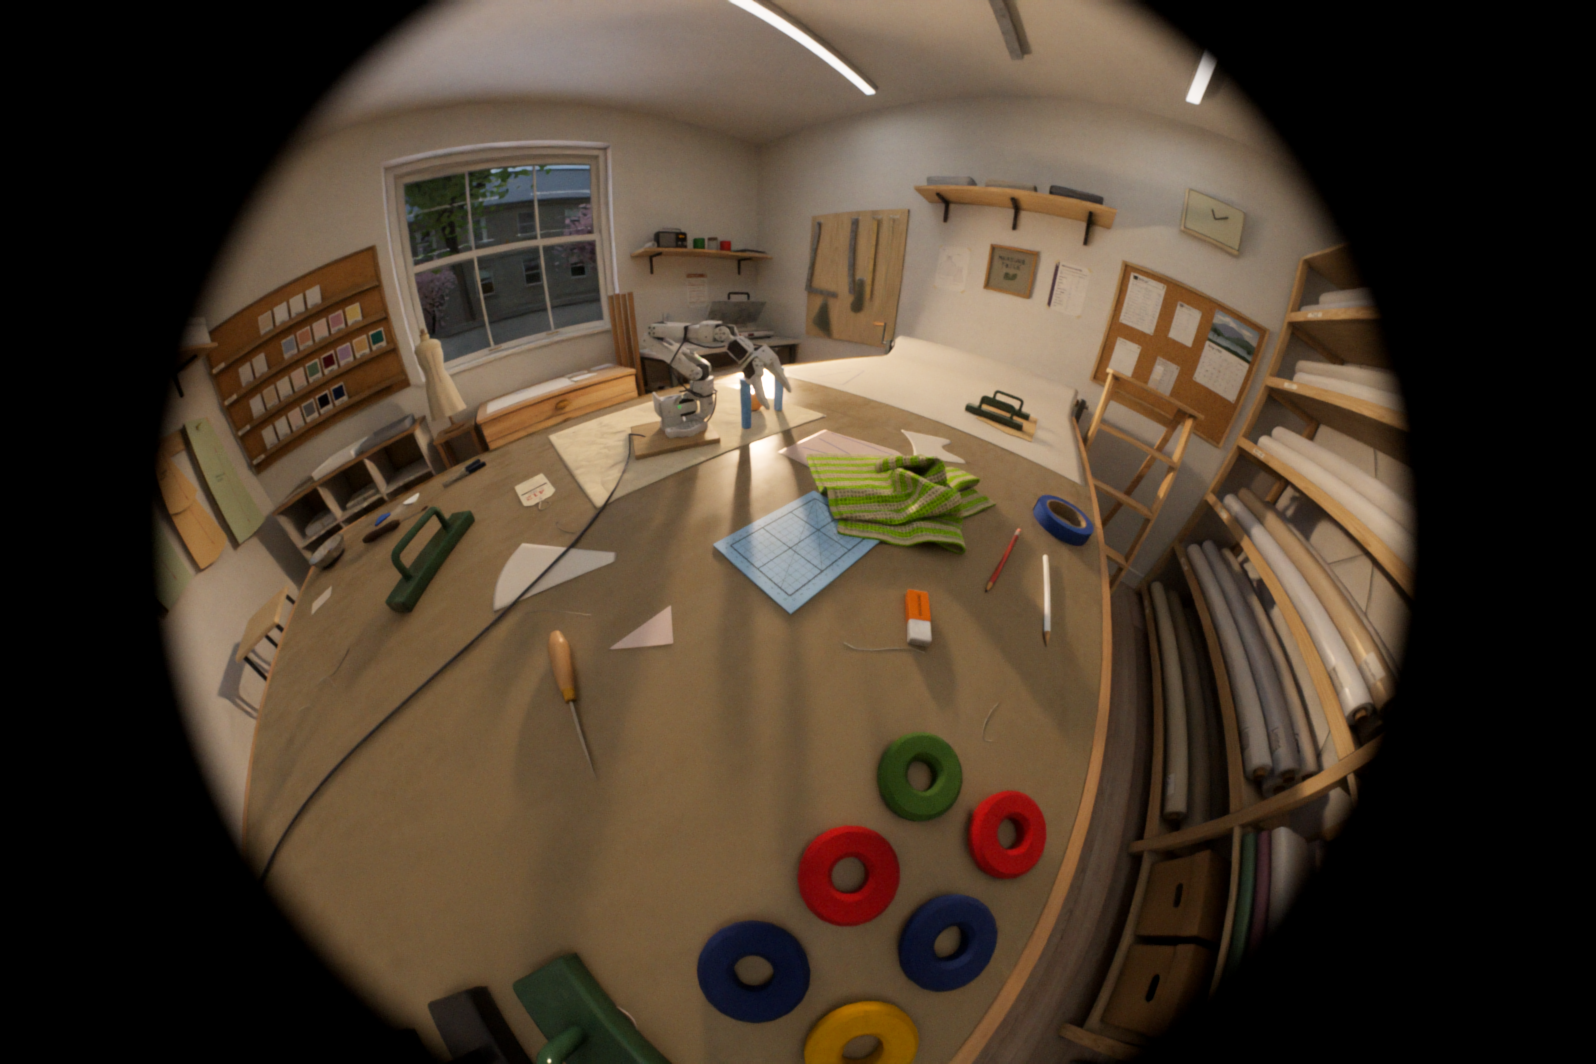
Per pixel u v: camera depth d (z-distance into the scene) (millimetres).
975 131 863
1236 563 693
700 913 110
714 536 384
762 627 287
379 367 854
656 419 704
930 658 262
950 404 948
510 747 169
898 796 162
